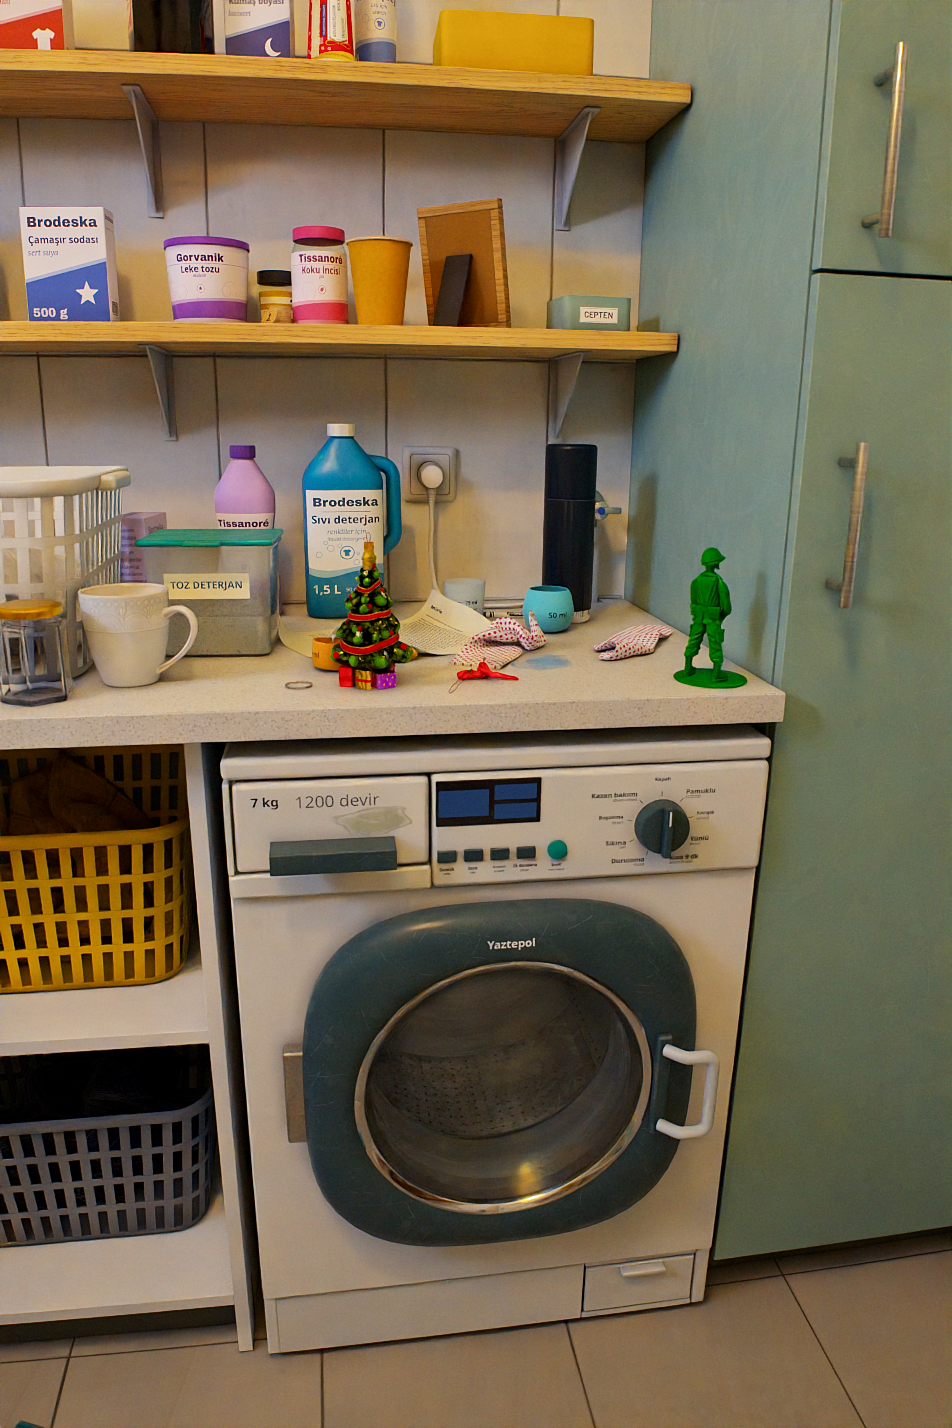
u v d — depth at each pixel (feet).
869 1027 4.004
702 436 4.101
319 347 4.305
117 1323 4.143
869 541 3.381
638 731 3.574
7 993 3.864
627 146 4.635
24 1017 3.709
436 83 3.861
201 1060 5.192
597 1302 4.212
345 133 4.442
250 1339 4.087
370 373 4.768
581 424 4.993
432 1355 4.108
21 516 3.211
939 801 3.734
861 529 3.364
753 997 3.869
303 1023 3.576
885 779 3.669
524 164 4.593
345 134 4.443
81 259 4.075
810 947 3.840
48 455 4.658
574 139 4.389
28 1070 4.797
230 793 3.294
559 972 3.509
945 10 2.909
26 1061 5.041
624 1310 4.259
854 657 3.502
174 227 4.452
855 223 3.061
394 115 4.244
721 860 3.602
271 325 4.037
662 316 4.516
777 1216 4.238
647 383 4.764
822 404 3.216
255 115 4.240
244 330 4.027
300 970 3.511
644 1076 3.699
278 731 3.185
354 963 3.384
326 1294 3.986
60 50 3.633
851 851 3.739
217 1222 4.379
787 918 3.784
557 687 3.466
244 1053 3.579
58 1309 3.902
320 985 3.432
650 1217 4.098
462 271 4.301
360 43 4.009
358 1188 3.635
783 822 3.656
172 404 4.662
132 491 4.762
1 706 3.171
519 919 3.428
